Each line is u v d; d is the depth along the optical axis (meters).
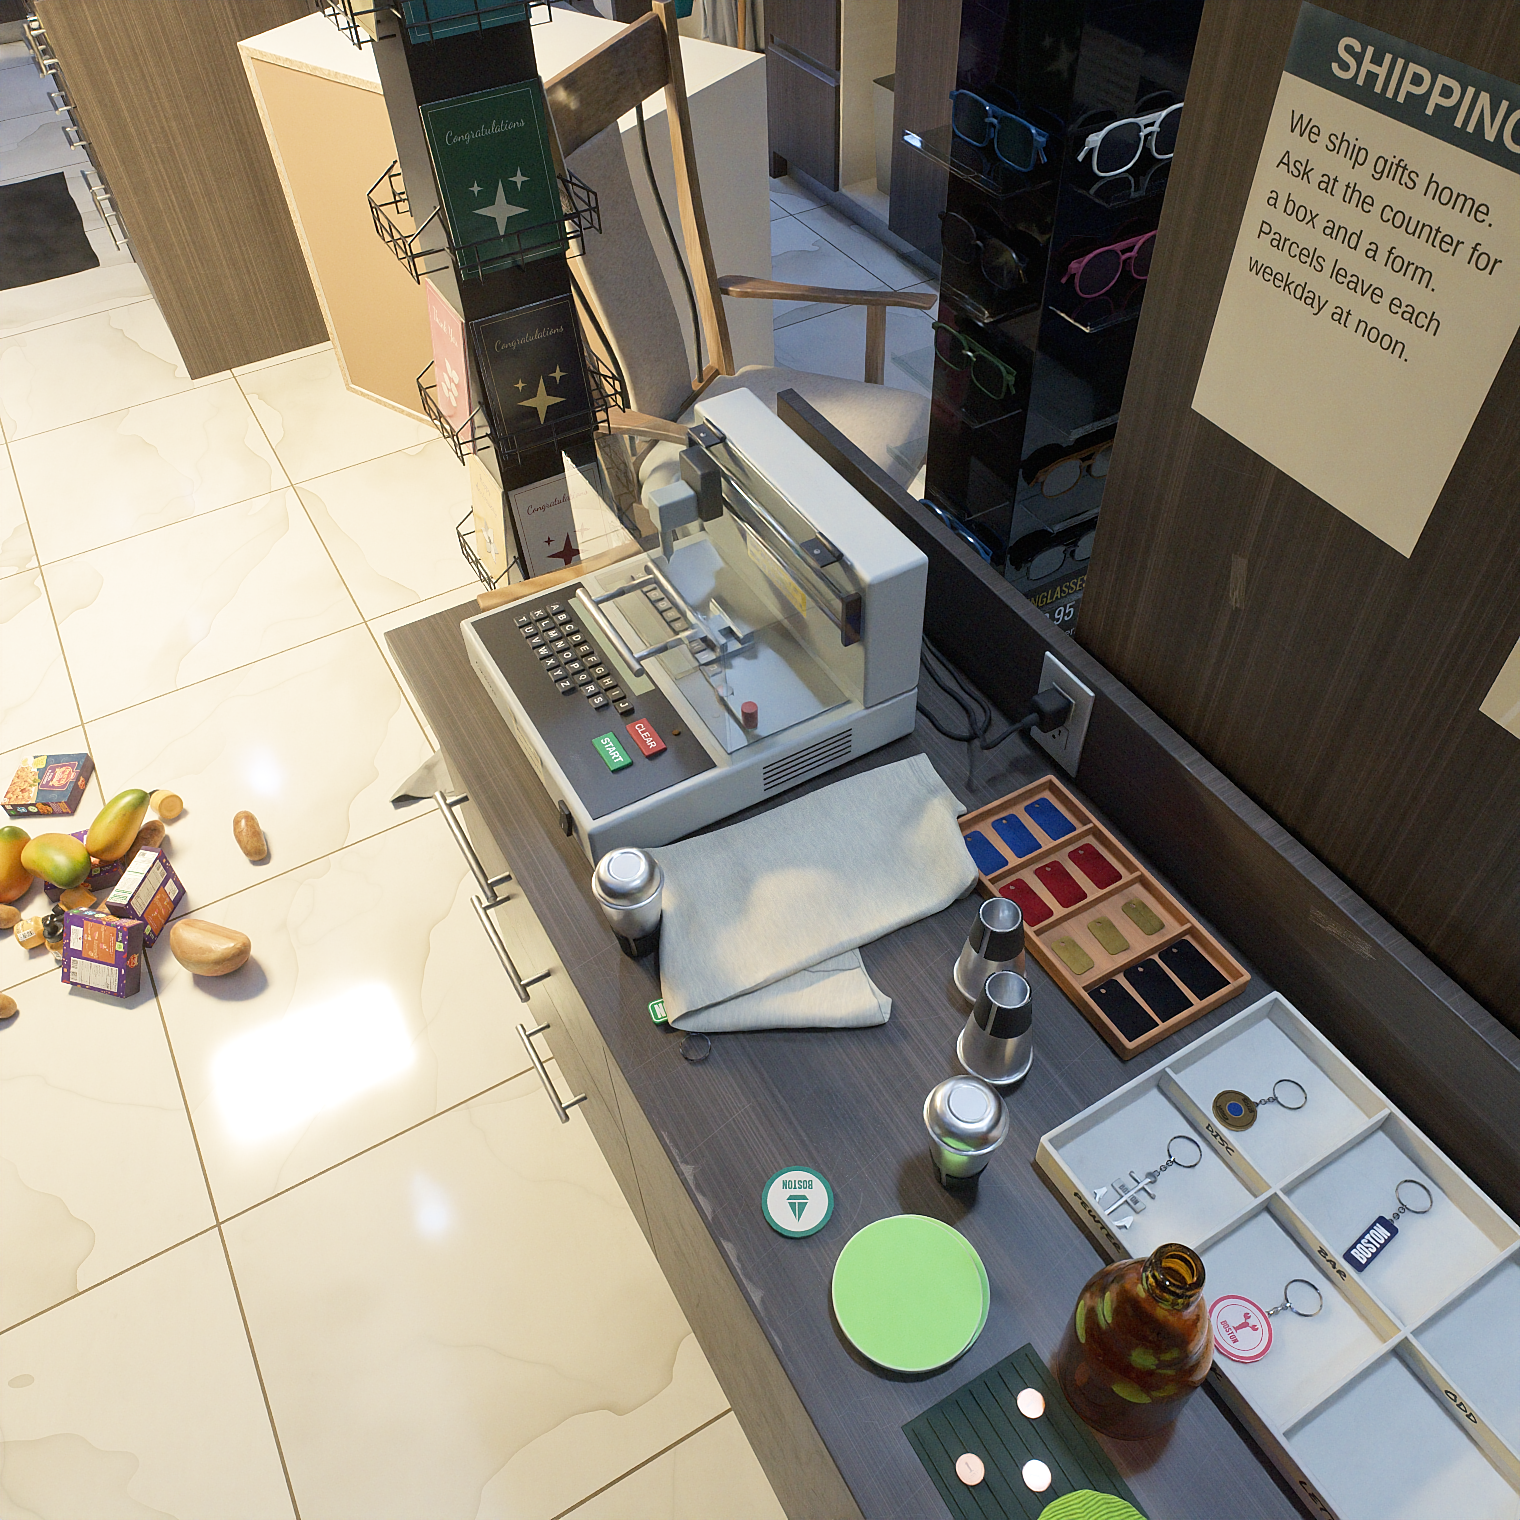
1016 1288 0.908
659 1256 1.655
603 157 2.116
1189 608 1.047
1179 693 1.103
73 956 2.142
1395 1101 0.992
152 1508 1.629
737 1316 1.157
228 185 3.256
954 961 1.097
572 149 2.061
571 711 1.219
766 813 1.209
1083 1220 0.937
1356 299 0.790
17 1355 1.764
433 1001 2.131
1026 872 1.154
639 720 1.203
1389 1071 0.984
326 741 2.556
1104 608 1.151
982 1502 0.817
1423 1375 0.848
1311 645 0.941
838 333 3.584
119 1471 1.659
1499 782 0.838
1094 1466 0.828
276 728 2.586
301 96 2.809
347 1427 1.686
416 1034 2.089
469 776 1.265
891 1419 0.853
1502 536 0.765
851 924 1.113
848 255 3.902
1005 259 1.229
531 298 1.475
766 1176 0.971
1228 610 1.006
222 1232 1.873
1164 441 0.995
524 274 1.451
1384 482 0.825
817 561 1.107
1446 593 0.817
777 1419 1.197
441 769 2.486
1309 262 0.810
